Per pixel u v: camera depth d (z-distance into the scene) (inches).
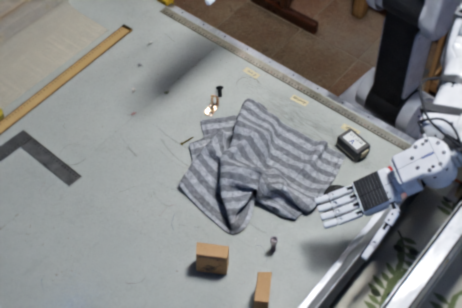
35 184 74.72
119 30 88.02
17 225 71.77
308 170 75.23
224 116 80.46
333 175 75.54
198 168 75.11
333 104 81.67
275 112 80.89
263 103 81.67
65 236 71.07
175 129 79.27
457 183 75.38
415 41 84.76
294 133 78.91
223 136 76.86
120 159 76.75
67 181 74.85
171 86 83.06
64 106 81.06
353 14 142.31
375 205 64.91
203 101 81.75
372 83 95.18
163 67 84.83
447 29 83.41
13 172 75.59
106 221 72.14
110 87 82.85
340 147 77.47
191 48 86.75
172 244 70.65
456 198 74.27
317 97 82.27
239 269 69.10
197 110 80.94
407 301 59.85
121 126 79.44
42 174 75.48
